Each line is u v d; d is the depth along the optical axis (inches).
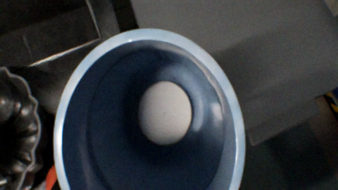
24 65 23.99
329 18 23.14
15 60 24.14
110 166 7.22
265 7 23.13
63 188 4.21
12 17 25.67
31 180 19.21
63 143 4.26
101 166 6.67
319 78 21.90
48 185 18.21
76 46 24.73
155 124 9.92
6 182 19.71
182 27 22.34
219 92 4.53
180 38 4.09
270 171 54.32
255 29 22.36
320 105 59.34
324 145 56.34
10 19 25.59
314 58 21.73
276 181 53.68
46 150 21.74
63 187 4.21
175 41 4.09
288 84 21.26
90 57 4.15
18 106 22.70
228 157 4.57
